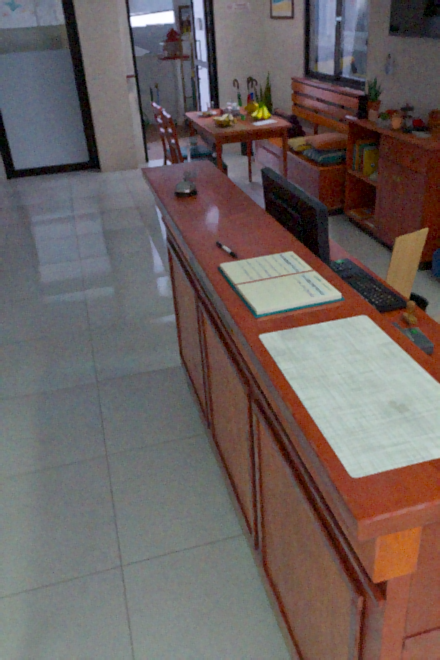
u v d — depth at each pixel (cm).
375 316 122.8
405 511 76.7
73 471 247.2
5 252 483.4
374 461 84.6
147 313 371.0
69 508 228.9
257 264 147.4
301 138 547.3
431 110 385.2
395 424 91.6
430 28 377.8
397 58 434.5
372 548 83.2
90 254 467.7
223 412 198.8
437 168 365.4
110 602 191.6
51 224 540.7
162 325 355.7
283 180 190.1
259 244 163.2
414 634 96.4
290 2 603.1
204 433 263.6
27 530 220.5
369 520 75.7
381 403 96.5
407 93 429.8
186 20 864.7
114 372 312.7
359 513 76.6
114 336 347.4
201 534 213.6
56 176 699.5
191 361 254.6
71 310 381.4
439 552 87.7
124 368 315.6
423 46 401.8
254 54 705.5
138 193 613.9
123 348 334.4
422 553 86.8
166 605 189.3
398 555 83.8
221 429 209.2
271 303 127.9
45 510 228.8
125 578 199.2
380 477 82.0
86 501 231.6
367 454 86.0
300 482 122.3
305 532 125.9
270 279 139.0
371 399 97.6
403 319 188.1
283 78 660.4
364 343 113.3
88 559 207.1
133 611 188.2
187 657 174.0
